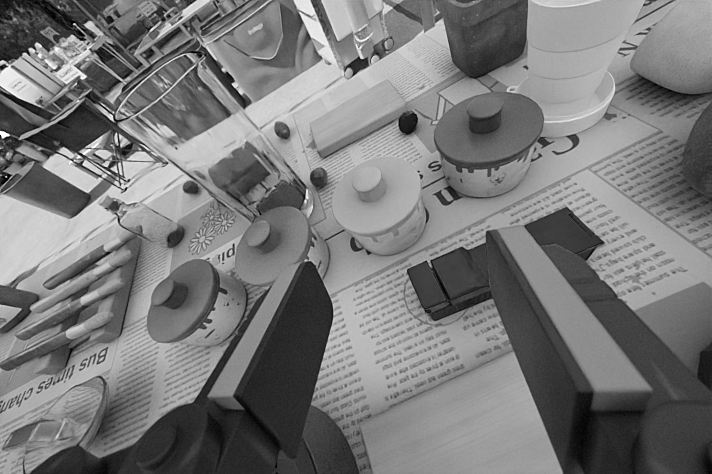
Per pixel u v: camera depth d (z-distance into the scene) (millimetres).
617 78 250
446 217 246
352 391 203
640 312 163
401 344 206
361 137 351
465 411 159
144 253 417
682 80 200
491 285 67
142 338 322
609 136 225
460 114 230
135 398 280
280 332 54
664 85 215
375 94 363
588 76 205
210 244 364
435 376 187
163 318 245
